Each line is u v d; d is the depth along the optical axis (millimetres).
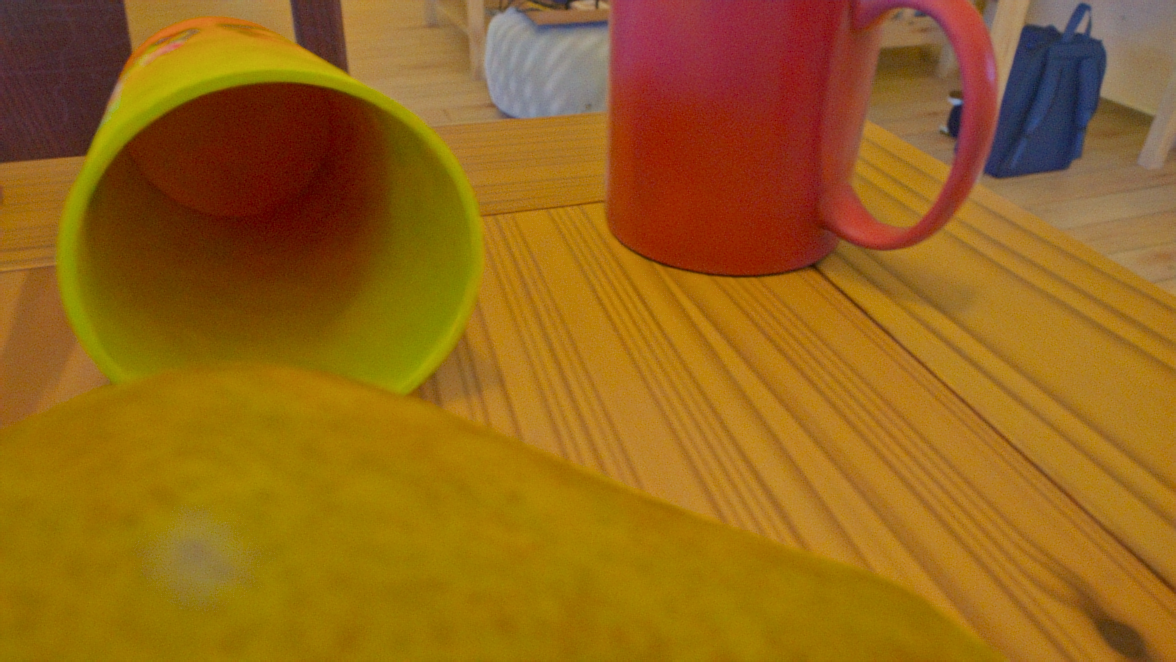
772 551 99
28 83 554
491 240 274
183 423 76
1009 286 254
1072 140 2326
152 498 69
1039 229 288
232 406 79
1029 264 266
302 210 277
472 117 2673
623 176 259
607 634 78
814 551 164
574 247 271
